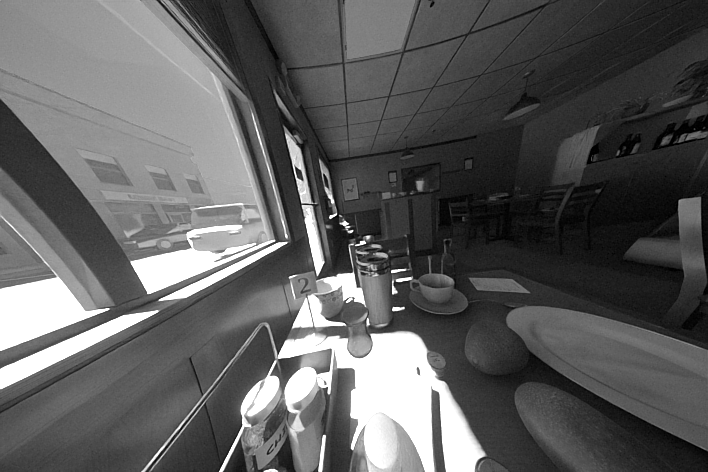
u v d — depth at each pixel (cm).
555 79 302.1
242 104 100.7
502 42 197.8
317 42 154.2
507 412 24.7
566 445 18.7
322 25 143.6
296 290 37.6
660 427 22.8
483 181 512.9
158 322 42.0
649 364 29.8
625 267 193.3
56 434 32.4
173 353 43.9
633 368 29.1
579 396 26.5
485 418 24.2
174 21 65.5
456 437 22.8
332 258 285.6
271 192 111.5
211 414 51.9
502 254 254.7
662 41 301.0
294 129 198.6
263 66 127.6
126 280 45.1
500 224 437.1
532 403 21.0
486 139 487.6
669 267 184.0
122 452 38.0
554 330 34.9
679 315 93.3
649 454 18.0
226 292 58.7
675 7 243.1
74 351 33.7
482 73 235.0
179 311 45.7
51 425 32.0
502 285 51.6
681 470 22.1
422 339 36.2
